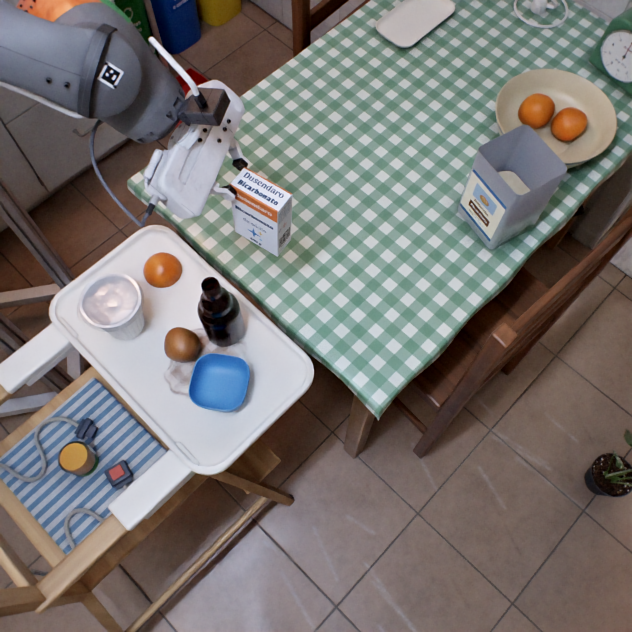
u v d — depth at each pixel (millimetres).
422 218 1290
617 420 1893
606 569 1721
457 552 1733
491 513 1776
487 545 1741
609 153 1367
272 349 1169
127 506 1045
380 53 1476
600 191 1935
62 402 1315
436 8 1536
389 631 1650
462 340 1493
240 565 1710
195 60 2459
